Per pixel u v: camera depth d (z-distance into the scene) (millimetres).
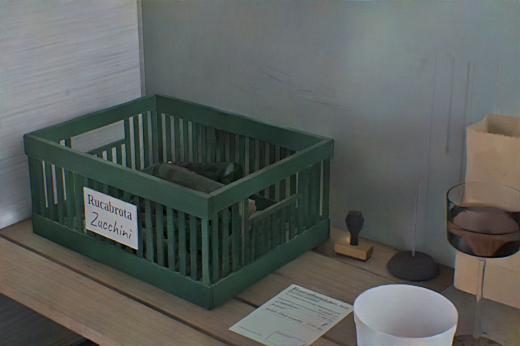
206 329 1184
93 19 1579
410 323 1032
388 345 937
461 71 1265
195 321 1203
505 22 1207
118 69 1647
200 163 1500
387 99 1356
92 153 1511
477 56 1244
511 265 1138
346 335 1169
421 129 1330
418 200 1364
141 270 1300
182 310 1229
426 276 1302
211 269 1319
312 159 1343
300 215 1354
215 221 1198
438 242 1359
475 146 1122
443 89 1290
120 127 1679
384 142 1378
